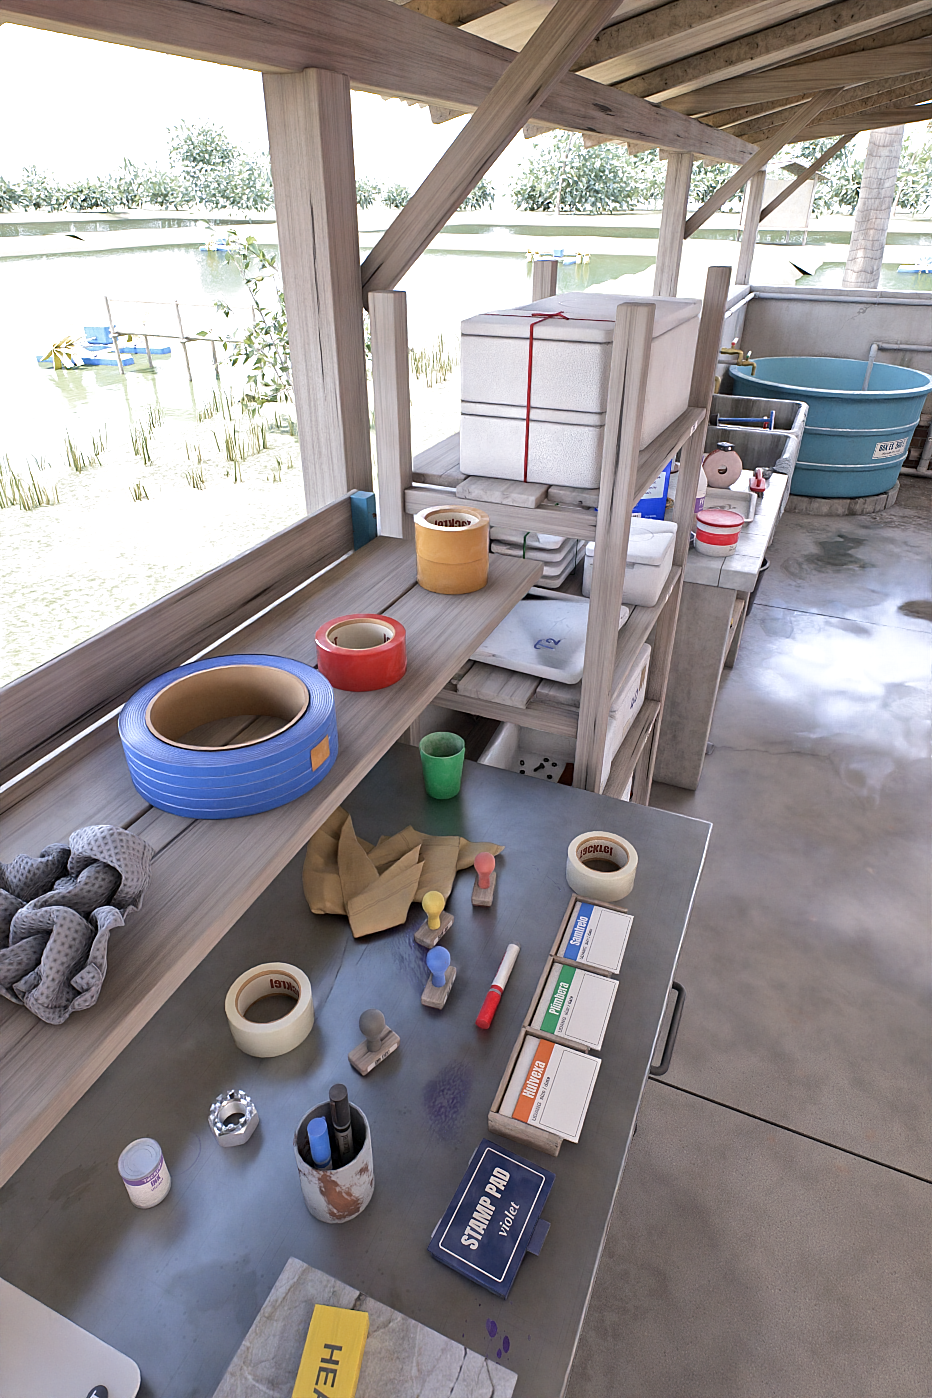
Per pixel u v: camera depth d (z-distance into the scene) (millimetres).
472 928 1151
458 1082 951
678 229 3388
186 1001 1045
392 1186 851
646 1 1891
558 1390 707
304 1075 958
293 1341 734
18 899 605
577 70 2077
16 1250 798
